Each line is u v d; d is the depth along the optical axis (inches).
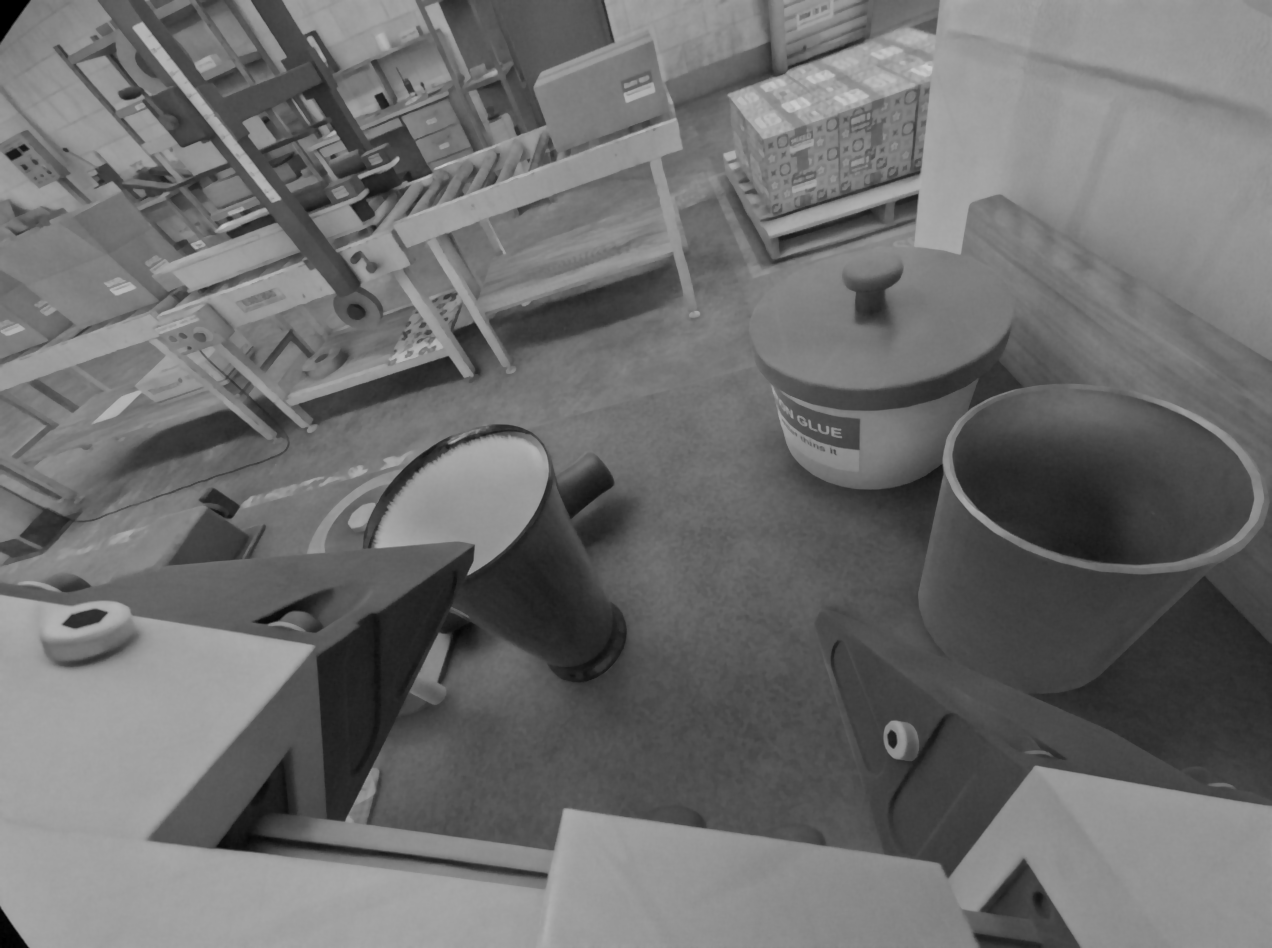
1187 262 9.86
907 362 10.05
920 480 12.81
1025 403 8.10
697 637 11.78
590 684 11.77
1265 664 8.61
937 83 16.53
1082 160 11.67
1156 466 7.63
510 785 10.78
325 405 102.15
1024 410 8.21
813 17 160.88
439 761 11.56
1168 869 2.11
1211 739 8.19
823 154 82.29
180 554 16.72
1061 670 8.26
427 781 11.34
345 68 160.96
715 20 162.38
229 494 89.86
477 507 10.28
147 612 2.27
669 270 97.28
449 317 92.97
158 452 110.69
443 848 2.12
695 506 14.33
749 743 10.02
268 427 95.20
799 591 11.81
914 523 12.09
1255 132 8.25
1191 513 7.20
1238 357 8.56
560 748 10.99
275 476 89.35
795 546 12.61
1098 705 8.86
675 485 15.06
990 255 13.70
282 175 173.05
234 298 75.25
